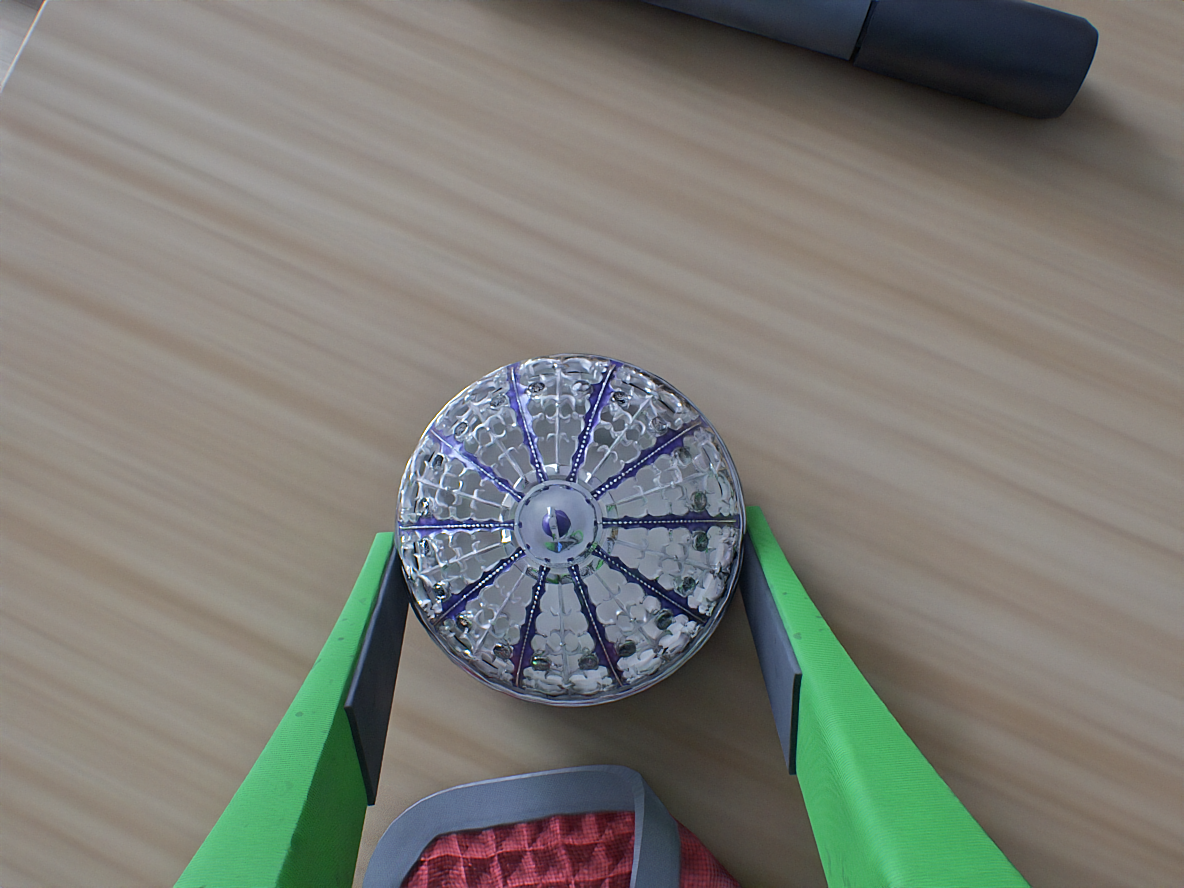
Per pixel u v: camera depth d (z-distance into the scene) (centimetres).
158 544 19.0
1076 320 18.5
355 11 19.9
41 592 19.0
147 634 18.9
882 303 18.7
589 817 17.8
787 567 15.2
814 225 18.9
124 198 19.7
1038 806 17.7
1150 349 18.4
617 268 19.1
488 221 19.3
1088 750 17.7
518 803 17.9
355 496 18.9
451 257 19.3
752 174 19.1
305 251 19.4
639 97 19.4
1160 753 17.7
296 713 12.7
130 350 19.4
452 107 19.6
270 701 18.6
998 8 17.4
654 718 18.2
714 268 19.0
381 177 19.5
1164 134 18.8
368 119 19.6
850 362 18.6
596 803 17.8
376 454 19.0
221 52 19.9
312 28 19.9
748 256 19.0
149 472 19.2
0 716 18.8
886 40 17.8
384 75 19.7
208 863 10.4
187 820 18.5
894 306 18.7
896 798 10.7
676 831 17.0
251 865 10.4
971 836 10.1
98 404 19.3
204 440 19.2
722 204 19.1
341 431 19.0
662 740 18.2
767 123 19.2
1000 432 18.4
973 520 18.2
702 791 18.0
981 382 18.5
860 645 18.1
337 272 19.4
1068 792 17.7
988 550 18.2
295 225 19.5
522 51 19.6
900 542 18.3
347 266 19.4
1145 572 18.0
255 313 19.4
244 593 18.8
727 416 18.7
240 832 10.8
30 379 19.5
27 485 19.3
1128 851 17.5
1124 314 18.5
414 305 19.2
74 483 19.2
